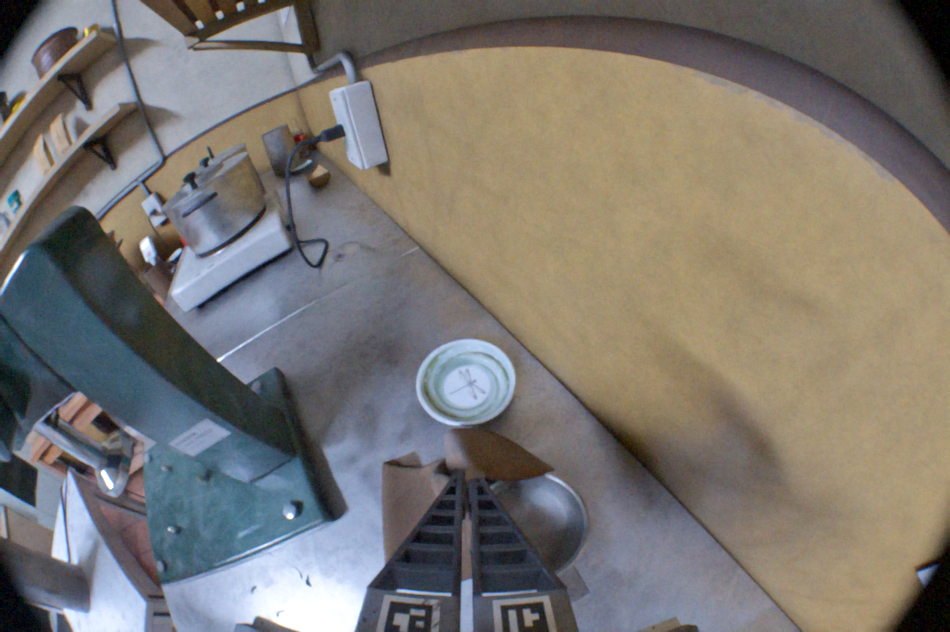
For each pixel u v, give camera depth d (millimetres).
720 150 78
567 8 87
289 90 832
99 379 81
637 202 128
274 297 430
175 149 669
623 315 177
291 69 775
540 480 196
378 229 519
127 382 97
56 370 54
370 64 274
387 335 356
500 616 58
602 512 205
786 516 90
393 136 336
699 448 157
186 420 139
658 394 178
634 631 123
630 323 174
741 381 113
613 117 111
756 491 114
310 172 834
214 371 178
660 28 64
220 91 659
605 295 183
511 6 107
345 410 294
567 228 183
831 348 61
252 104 778
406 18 174
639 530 186
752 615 87
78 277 59
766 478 106
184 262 444
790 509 87
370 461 256
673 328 145
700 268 114
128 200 619
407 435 272
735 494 133
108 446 118
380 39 225
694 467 167
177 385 125
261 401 235
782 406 91
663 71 77
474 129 203
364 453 262
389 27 200
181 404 131
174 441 138
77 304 60
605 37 85
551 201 181
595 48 93
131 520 659
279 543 183
